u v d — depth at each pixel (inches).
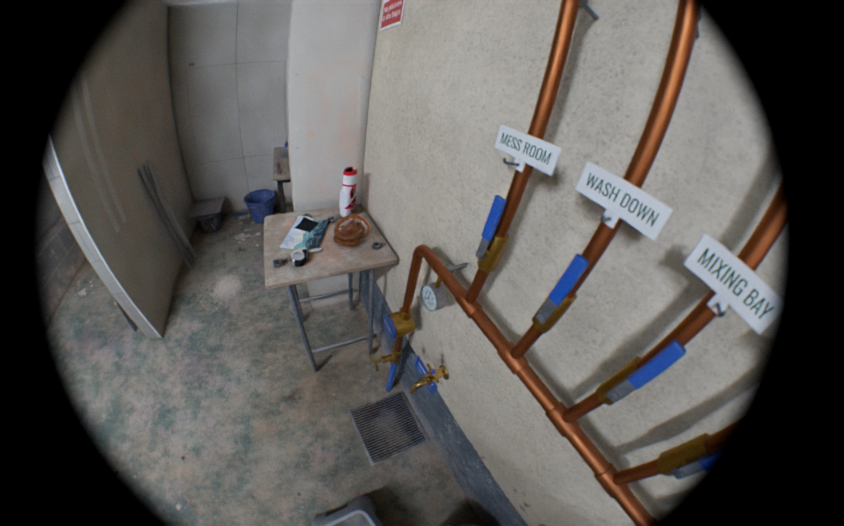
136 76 31.08
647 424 8.17
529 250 15.77
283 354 47.86
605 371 11.10
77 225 19.72
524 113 13.82
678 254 7.46
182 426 28.24
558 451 13.92
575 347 13.08
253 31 54.42
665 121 5.35
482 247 14.41
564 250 13.33
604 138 9.82
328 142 37.72
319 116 34.43
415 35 21.94
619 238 10.16
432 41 19.83
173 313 47.25
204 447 27.03
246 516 20.09
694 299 6.77
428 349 32.41
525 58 12.41
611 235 8.25
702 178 5.99
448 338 27.20
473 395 24.15
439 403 32.23
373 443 36.31
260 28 54.89
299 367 46.31
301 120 33.48
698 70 4.69
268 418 35.86
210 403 34.21
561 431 10.44
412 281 25.91
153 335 38.83
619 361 10.33
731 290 3.91
